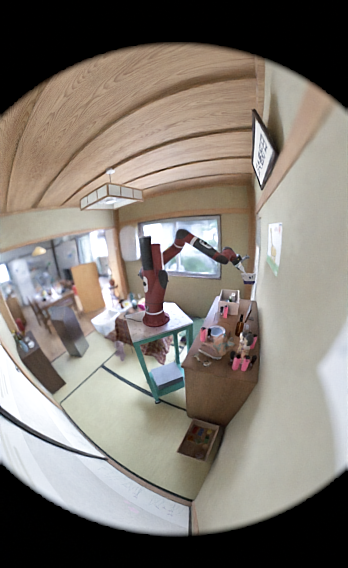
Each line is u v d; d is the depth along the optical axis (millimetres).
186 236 1103
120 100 250
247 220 1839
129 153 803
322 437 60
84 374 1561
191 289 2712
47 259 4776
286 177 334
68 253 4366
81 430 817
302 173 211
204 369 670
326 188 136
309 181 191
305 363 209
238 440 409
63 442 362
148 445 804
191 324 1023
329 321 160
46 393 908
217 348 745
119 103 268
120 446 756
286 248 461
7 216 856
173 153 896
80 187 1211
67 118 239
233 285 2329
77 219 1933
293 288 376
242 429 446
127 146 694
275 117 202
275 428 199
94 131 426
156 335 923
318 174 145
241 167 1100
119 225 2849
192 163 1086
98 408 1126
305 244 284
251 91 175
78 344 1842
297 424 133
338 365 103
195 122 485
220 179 1552
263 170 556
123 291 3405
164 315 1054
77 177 948
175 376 1312
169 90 231
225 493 147
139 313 1169
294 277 373
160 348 2034
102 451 664
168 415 1129
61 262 4944
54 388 1161
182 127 539
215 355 716
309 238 256
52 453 212
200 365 698
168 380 1268
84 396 1237
